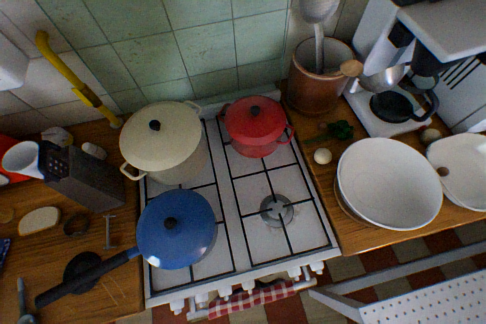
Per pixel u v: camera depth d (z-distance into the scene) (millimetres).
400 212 554
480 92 572
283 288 662
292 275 600
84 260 561
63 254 577
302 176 676
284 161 700
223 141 740
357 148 589
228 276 568
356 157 613
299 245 593
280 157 706
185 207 514
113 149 707
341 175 593
